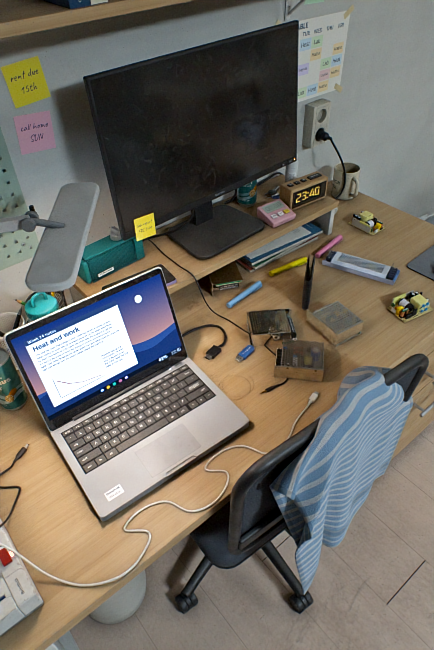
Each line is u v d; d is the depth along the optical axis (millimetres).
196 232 1227
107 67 985
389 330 1120
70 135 1009
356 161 1712
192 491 847
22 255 1062
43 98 936
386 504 1581
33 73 902
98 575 751
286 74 1130
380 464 1059
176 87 956
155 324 987
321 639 1313
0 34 663
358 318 1099
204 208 1237
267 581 1423
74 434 920
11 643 689
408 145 1879
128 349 969
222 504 844
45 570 759
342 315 1108
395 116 1722
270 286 1250
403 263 1302
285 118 1190
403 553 1468
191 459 876
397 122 1750
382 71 1548
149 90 921
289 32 1081
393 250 1347
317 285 1247
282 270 1282
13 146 948
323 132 1438
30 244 1060
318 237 1405
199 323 1157
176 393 982
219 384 1020
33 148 972
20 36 860
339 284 1247
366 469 1011
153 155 989
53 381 900
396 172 1925
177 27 1036
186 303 1212
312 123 1413
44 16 685
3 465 896
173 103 967
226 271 1241
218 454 896
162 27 1016
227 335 1125
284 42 1085
